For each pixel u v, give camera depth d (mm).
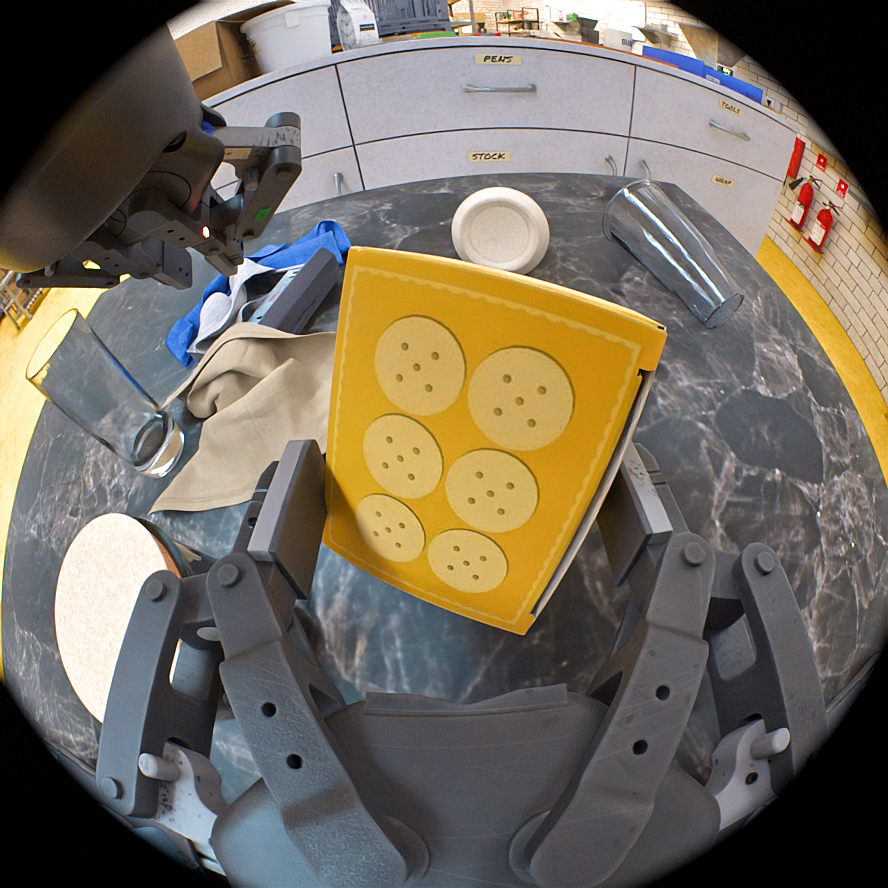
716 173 612
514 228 247
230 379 258
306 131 548
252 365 260
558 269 348
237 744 167
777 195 607
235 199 122
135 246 105
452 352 73
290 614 77
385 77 471
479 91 488
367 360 82
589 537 221
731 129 480
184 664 66
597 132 589
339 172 648
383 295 74
